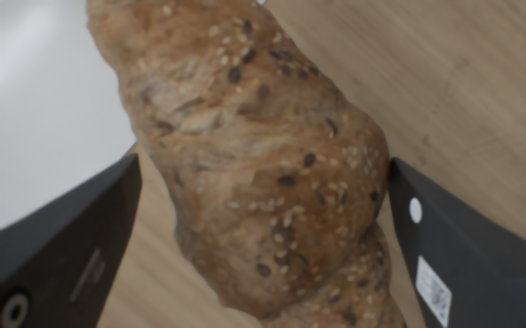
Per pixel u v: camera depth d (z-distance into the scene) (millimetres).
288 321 119
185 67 103
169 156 106
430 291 105
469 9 188
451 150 184
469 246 88
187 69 103
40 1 174
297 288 107
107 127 173
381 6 185
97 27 105
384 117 183
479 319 86
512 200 185
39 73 172
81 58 174
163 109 102
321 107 110
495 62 188
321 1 183
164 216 174
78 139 172
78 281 91
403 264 180
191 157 103
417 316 180
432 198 104
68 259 87
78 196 95
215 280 111
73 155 172
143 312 171
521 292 73
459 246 91
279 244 104
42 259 78
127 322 171
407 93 184
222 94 102
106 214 100
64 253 85
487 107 186
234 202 101
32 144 171
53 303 83
